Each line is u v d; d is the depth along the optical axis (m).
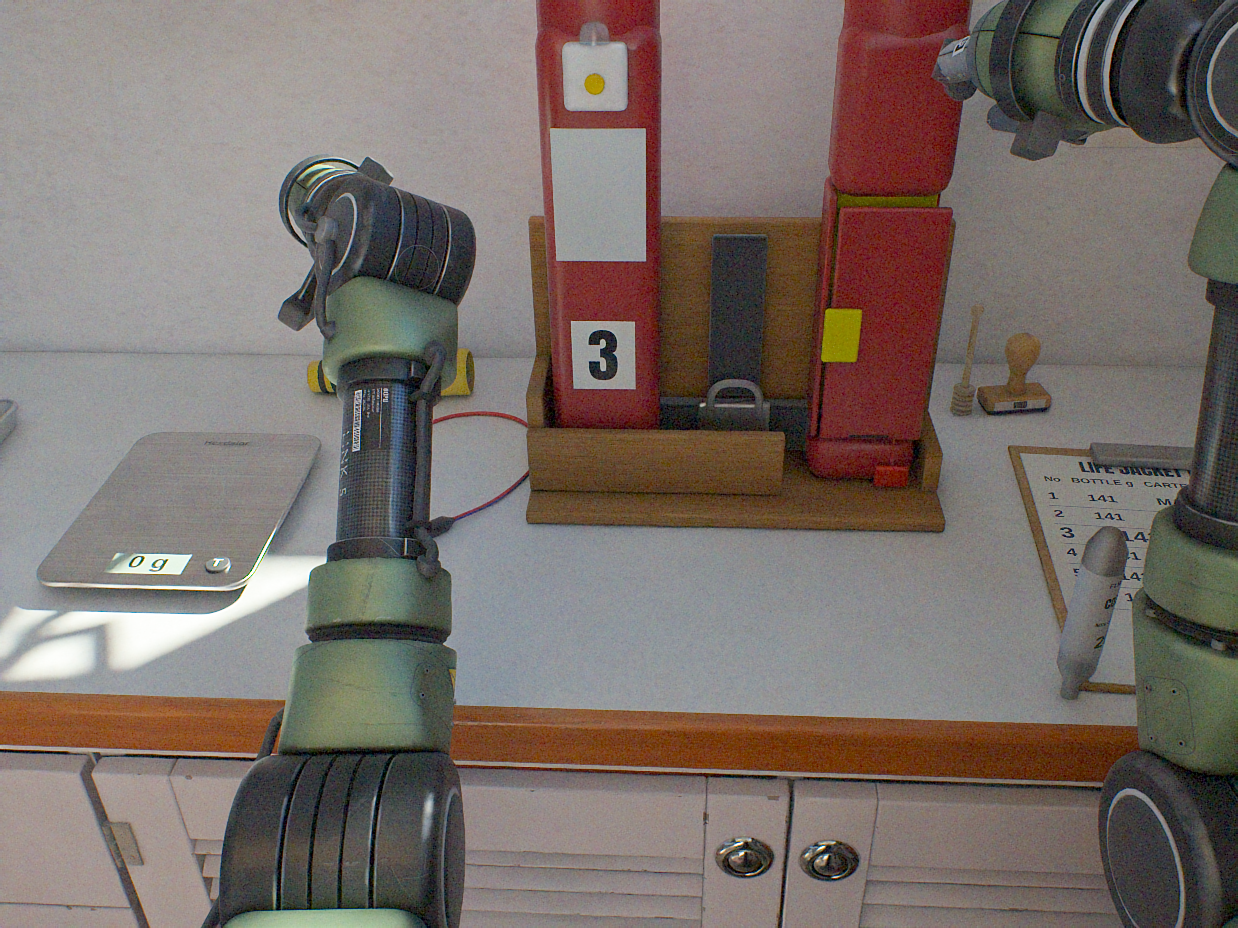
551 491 0.964
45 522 0.961
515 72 1.041
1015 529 0.929
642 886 0.824
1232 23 0.435
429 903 0.493
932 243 0.840
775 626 0.835
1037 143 0.546
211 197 1.124
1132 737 0.710
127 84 1.068
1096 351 1.157
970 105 1.033
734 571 0.889
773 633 0.828
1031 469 0.992
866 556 0.902
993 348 1.162
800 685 0.783
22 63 1.064
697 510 0.937
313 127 1.080
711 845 0.788
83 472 1.025
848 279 0.859
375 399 0.626
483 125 1.069
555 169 0.828
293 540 0.934
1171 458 0.984
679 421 0.978
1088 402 1.099
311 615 0.591
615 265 0.867
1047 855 0.773
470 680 0.793
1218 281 0.473
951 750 0.721
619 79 0.778
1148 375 1.141
